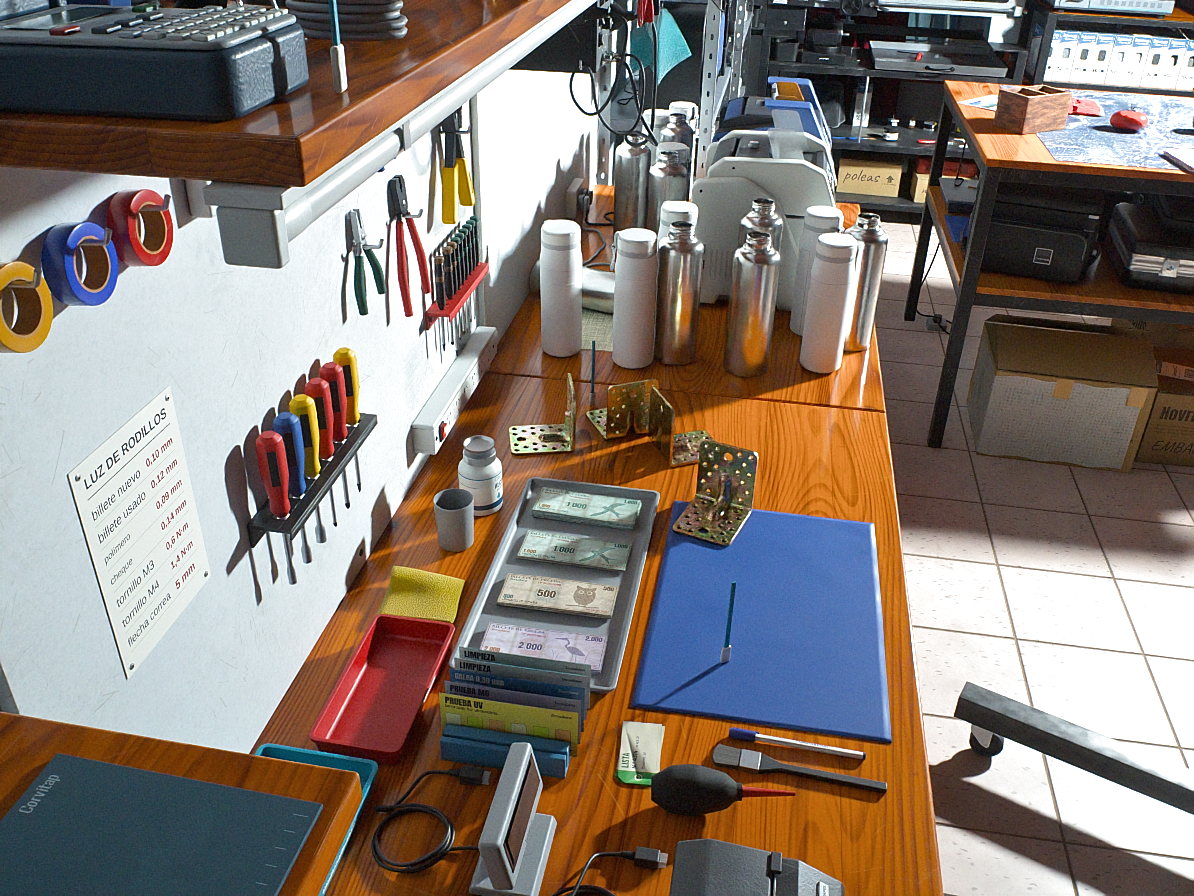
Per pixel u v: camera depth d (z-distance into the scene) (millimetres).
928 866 1033
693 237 1882
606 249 2520
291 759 1114
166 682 952
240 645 1093
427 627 1295
